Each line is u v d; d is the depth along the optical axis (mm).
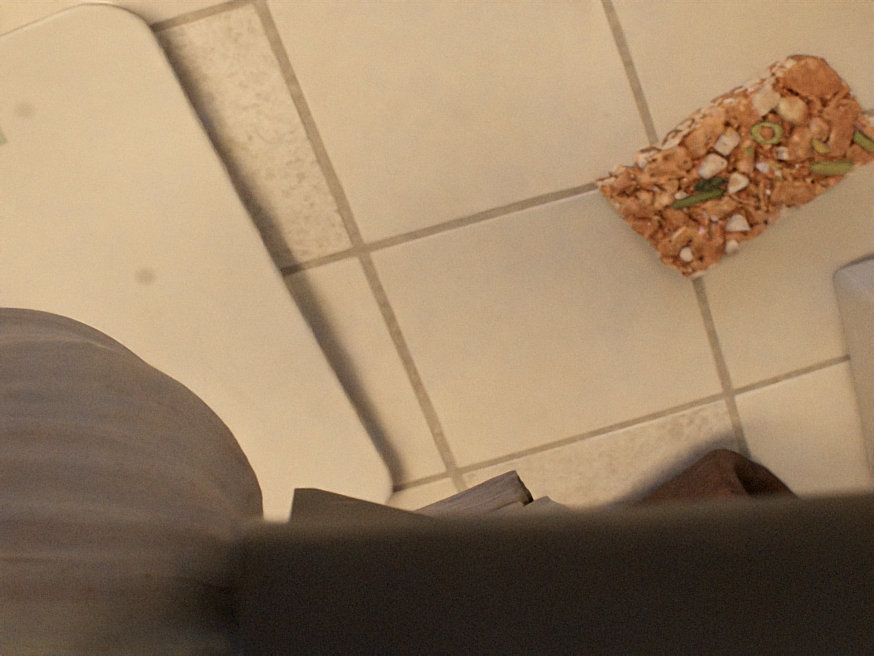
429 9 384
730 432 454
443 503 117
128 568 74
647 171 399
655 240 409
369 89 392
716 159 398
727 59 399
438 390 436
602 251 422
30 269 386
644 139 407
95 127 370
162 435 87
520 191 410
